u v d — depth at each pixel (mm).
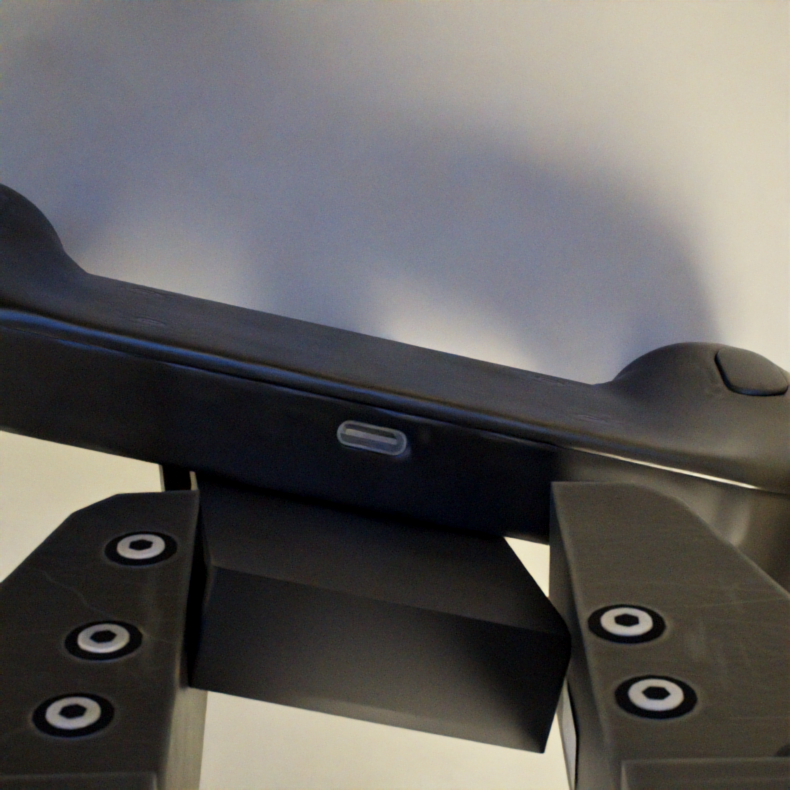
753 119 353
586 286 355
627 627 231
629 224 353
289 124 344
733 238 356
